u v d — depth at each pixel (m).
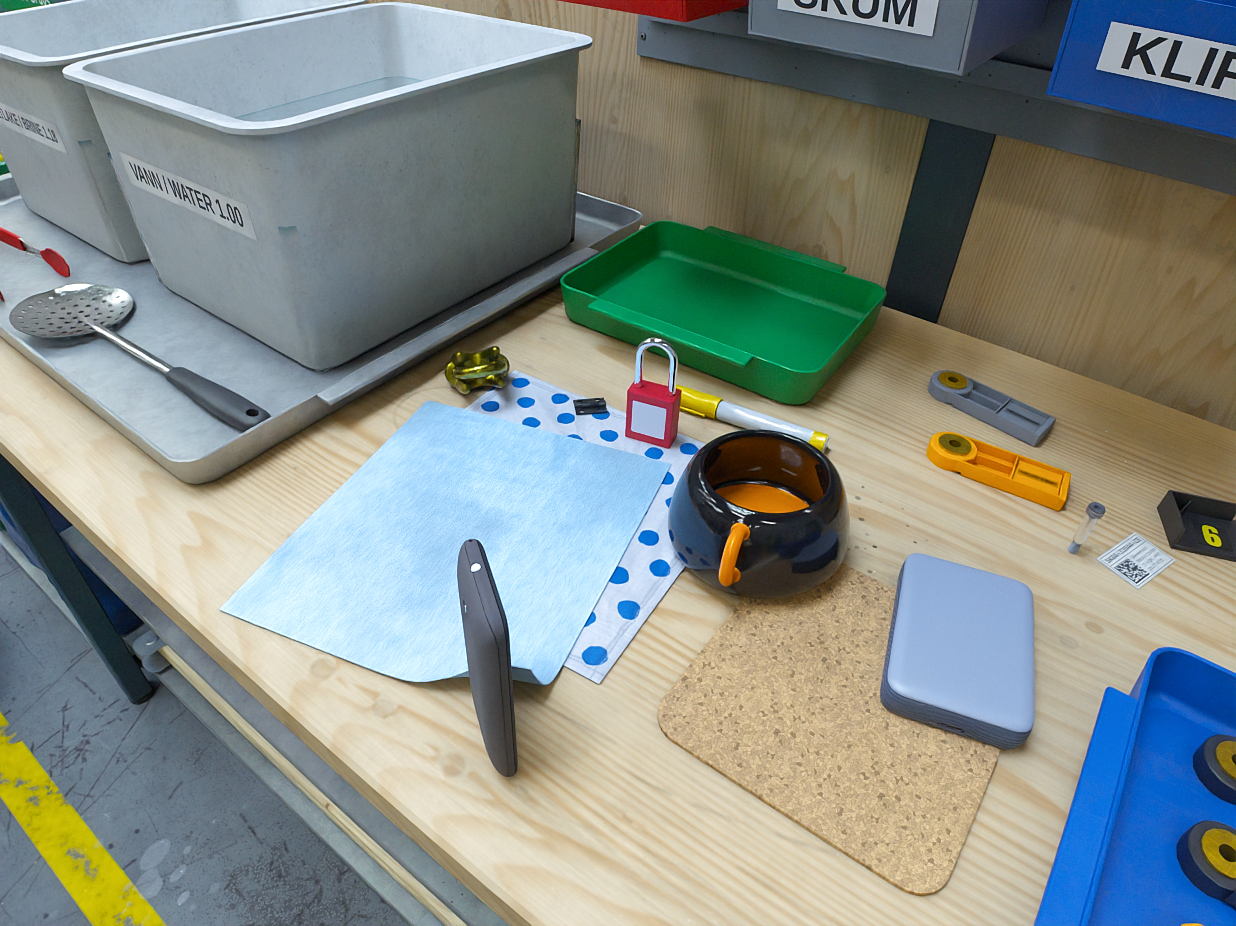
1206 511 0.551
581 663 0.446
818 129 0.758
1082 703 0.434
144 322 0.713
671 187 0.896
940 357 0.715
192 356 0.671
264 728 0.948
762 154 0.808
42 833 1.210
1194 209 0.602
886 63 0.676
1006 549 0.527
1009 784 0.396
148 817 1.243
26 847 1.191
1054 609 0.487
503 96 0.674
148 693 1.409
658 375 0.676
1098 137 0.613
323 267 0.600
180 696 1.276
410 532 0.519
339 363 0.659
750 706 0.425
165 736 1.357
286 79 0.794
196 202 0.617
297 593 0.477
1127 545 0.532
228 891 1.162
